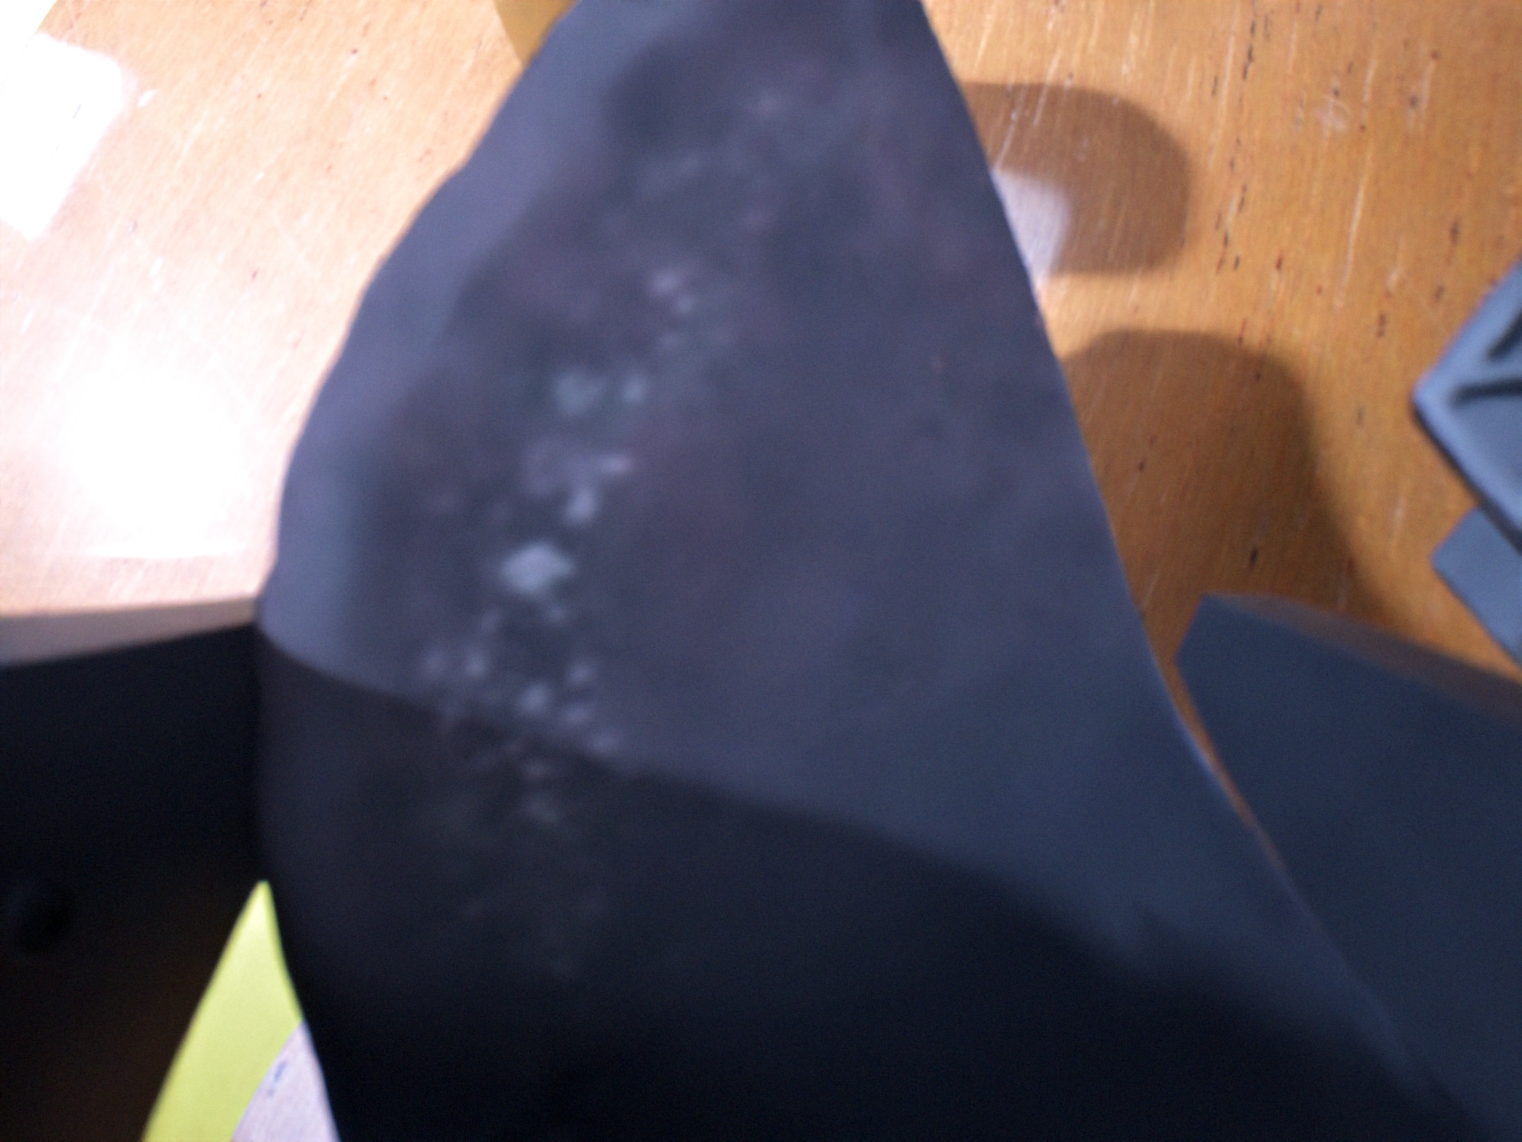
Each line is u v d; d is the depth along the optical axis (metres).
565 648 0.078
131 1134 0.052
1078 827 0.065
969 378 0.083
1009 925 0.063
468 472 0.081
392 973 0.061
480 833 0.070
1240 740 0.058
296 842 0.067
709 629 0.080
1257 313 0.212
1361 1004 0.056
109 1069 0.050
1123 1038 0.057
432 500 0.079
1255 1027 0.056
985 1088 0.057
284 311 0.286
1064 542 0.077
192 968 0.061
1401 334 0.198
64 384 0.292
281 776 0.071
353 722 0.073
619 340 0.085
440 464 0.080
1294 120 0.229
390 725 0.073
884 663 0.078
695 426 0.084
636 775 0.074
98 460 0.280
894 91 0.083
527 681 0.077
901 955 0.063
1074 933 0.061
